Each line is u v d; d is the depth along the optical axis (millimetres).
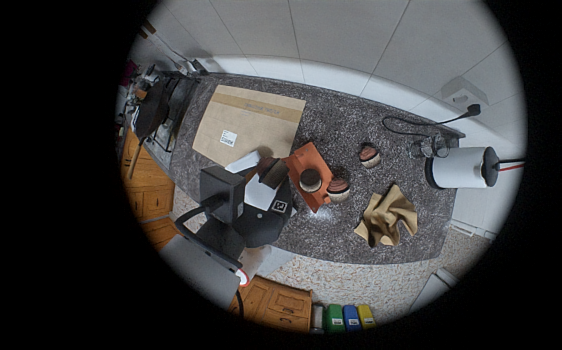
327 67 316
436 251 266
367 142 400
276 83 422
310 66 327
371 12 148
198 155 382
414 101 332
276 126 411
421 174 366
